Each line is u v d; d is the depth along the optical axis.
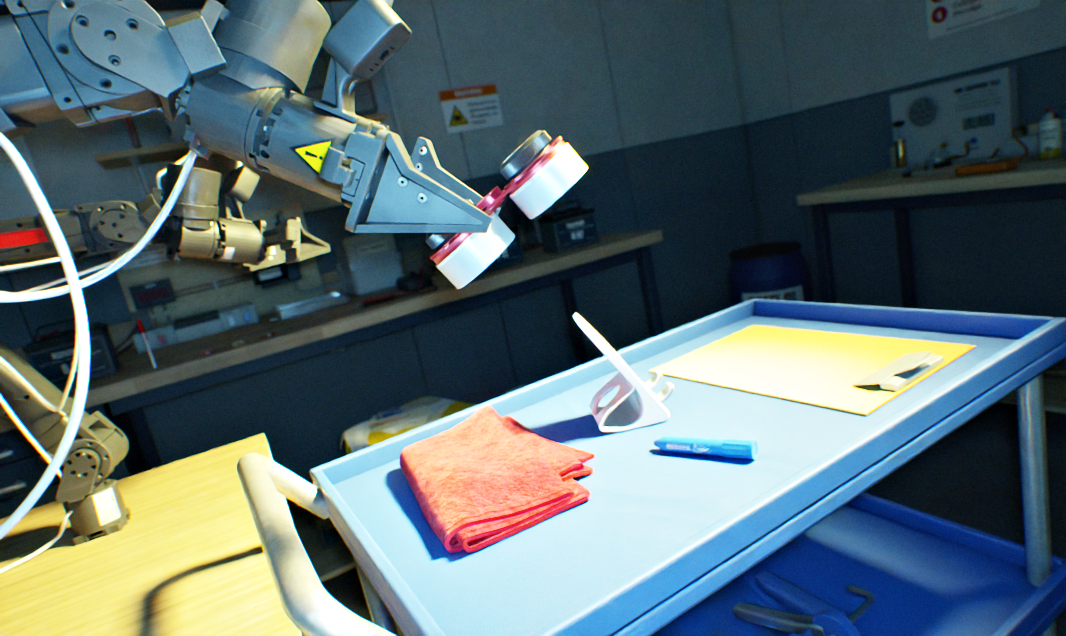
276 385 2.353
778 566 0.909
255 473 0.576
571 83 2.820
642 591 0.420
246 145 0.402
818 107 2.936
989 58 2.292
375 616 0.754
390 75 2.447
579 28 2.814
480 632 0.437
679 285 3.210
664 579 0.429
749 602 0.851
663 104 3.065
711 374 0.828
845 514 0.995
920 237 2.684
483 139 2.649
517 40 2.681
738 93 3.283
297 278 2.234
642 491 0.578
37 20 0.352
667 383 0.724
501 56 2.653
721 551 0.455
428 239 0.418
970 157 2.357
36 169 1.967
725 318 1.039
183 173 0.432
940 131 2.422
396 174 0.383
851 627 0.713
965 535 0.866
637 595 0.418
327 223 2.387
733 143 3.297
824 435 0.608
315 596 0.371
